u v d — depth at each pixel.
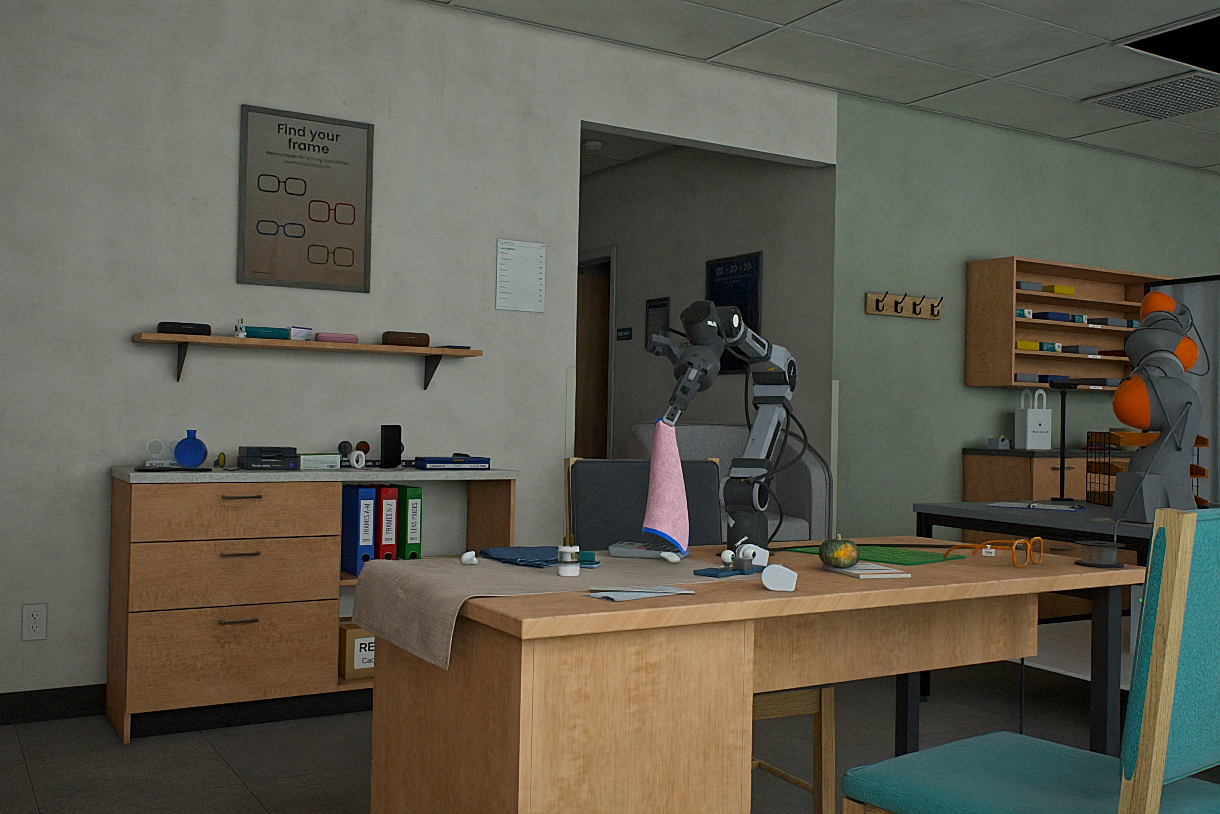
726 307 2.147
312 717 3.817
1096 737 2.222
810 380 5.592
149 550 3.492
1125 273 6.126
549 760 1.567
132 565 3.467
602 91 4.806
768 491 2.240
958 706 4.147
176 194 3.931
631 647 1.636
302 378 4.154
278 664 3.693
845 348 5.501
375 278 4.296
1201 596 1.441
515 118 4.597
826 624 2.053
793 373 2.373
